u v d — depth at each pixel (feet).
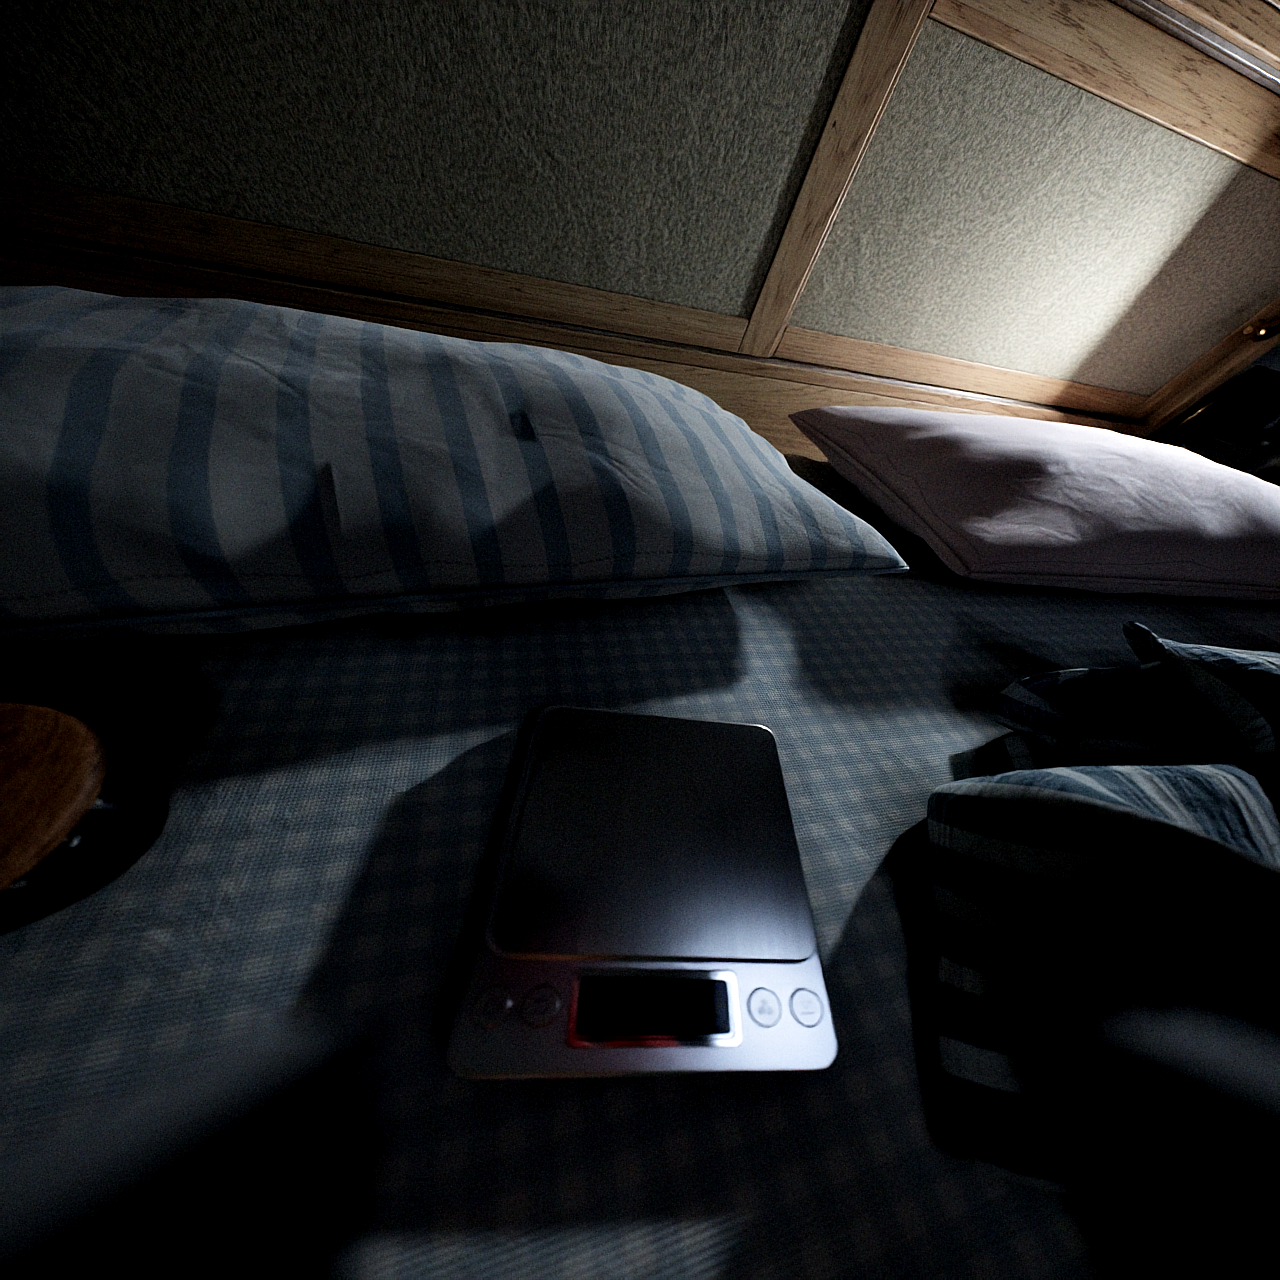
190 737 0.599
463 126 1.081
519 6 0.942
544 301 1.433
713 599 1.046
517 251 1.313
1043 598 1.353
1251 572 1.222
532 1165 0.384
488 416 0.706
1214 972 0.428
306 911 0.484
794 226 1.351
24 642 0.523
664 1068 0.414
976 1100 0.452
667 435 0.795
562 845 0.523
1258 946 0.394
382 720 0.667
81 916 0.450
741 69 1.064
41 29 0.886
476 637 0.823
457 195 1.188
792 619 1.047
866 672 0.954
